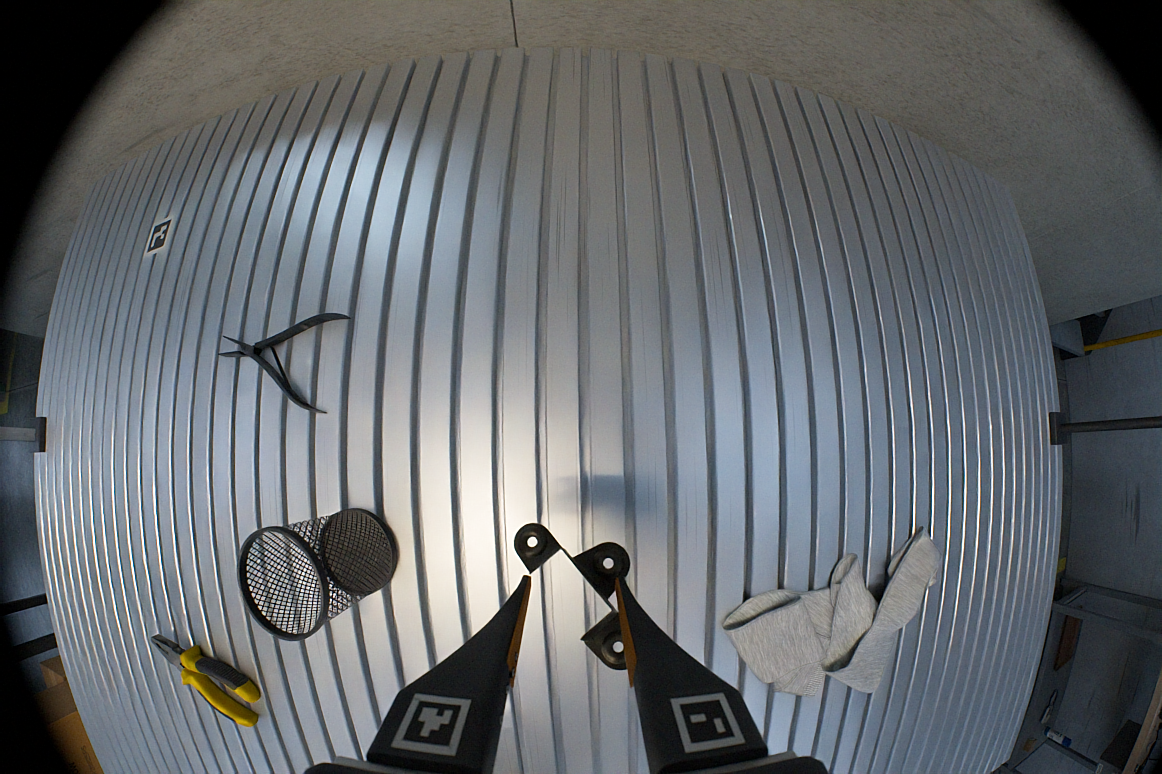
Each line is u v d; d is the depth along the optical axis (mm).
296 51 255
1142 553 885
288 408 256
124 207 220
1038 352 363
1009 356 350
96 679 196
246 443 249
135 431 228
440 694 82
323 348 261
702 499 292
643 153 297
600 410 285
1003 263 364
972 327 340
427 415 270
